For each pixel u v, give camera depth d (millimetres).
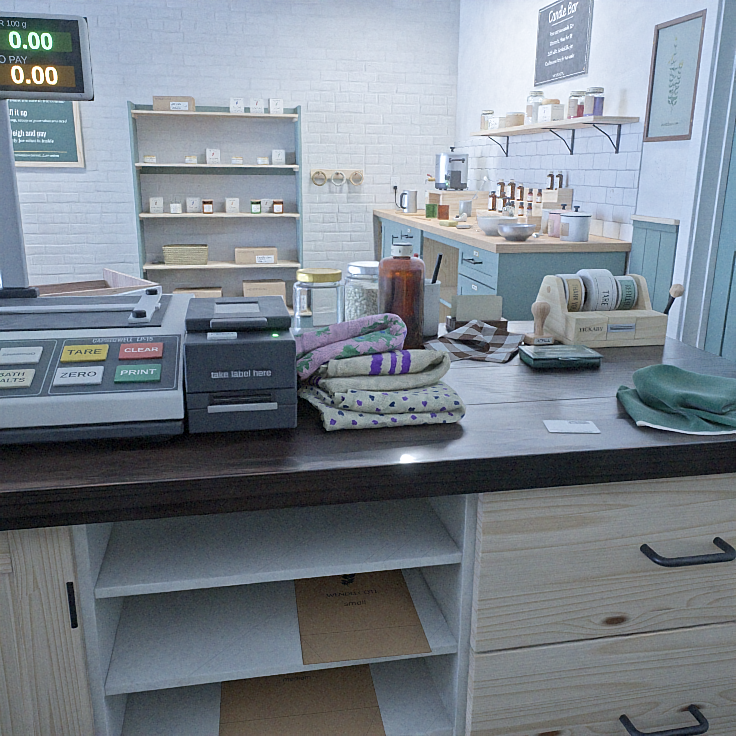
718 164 2717
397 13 5242
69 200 5140
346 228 5580
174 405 739
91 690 775
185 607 925
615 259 3219
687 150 2799
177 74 5063
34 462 716
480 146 5003
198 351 734
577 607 849
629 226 3206
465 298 1293
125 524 887
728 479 843
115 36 4926
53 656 735
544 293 1292
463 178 4885
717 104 2654
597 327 1194
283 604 934
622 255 3220
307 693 945
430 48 5351
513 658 850
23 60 948
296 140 5202
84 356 775
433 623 898
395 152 5500
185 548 833
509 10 4432
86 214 5188
